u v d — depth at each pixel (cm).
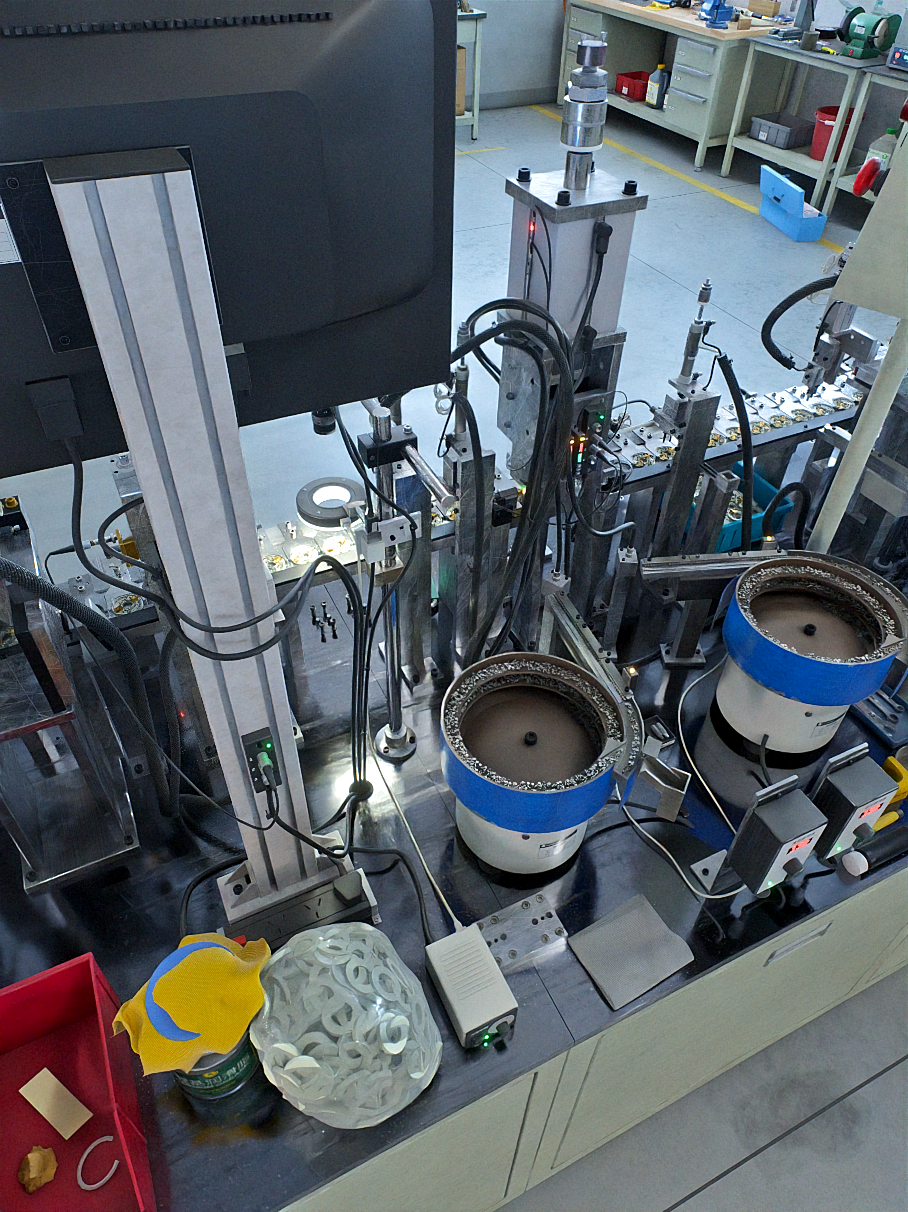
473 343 99.8
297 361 70.5
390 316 71.7
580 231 99.8
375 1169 94.4
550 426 106.3
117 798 117.7
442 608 149.3
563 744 105.1
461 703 104.8
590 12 648.7
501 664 110.4
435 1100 92.0
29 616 86.3
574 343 104.7
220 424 62.6
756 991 126.4
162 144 53.5
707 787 121.1
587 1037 98.1
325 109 56.4
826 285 127.9
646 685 136.7
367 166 60.6
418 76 60.1
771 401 154.7
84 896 108.6
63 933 105.0
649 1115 154.2
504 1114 105.2
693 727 130.5
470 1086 93.1
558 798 93.6
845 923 123.5
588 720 110.1
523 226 104.8
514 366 115.8
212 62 52.4
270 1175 86.8
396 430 90.7
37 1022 93.6
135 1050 82.4
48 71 49.2
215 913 107.1
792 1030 165.5
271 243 60.3
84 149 51.8
